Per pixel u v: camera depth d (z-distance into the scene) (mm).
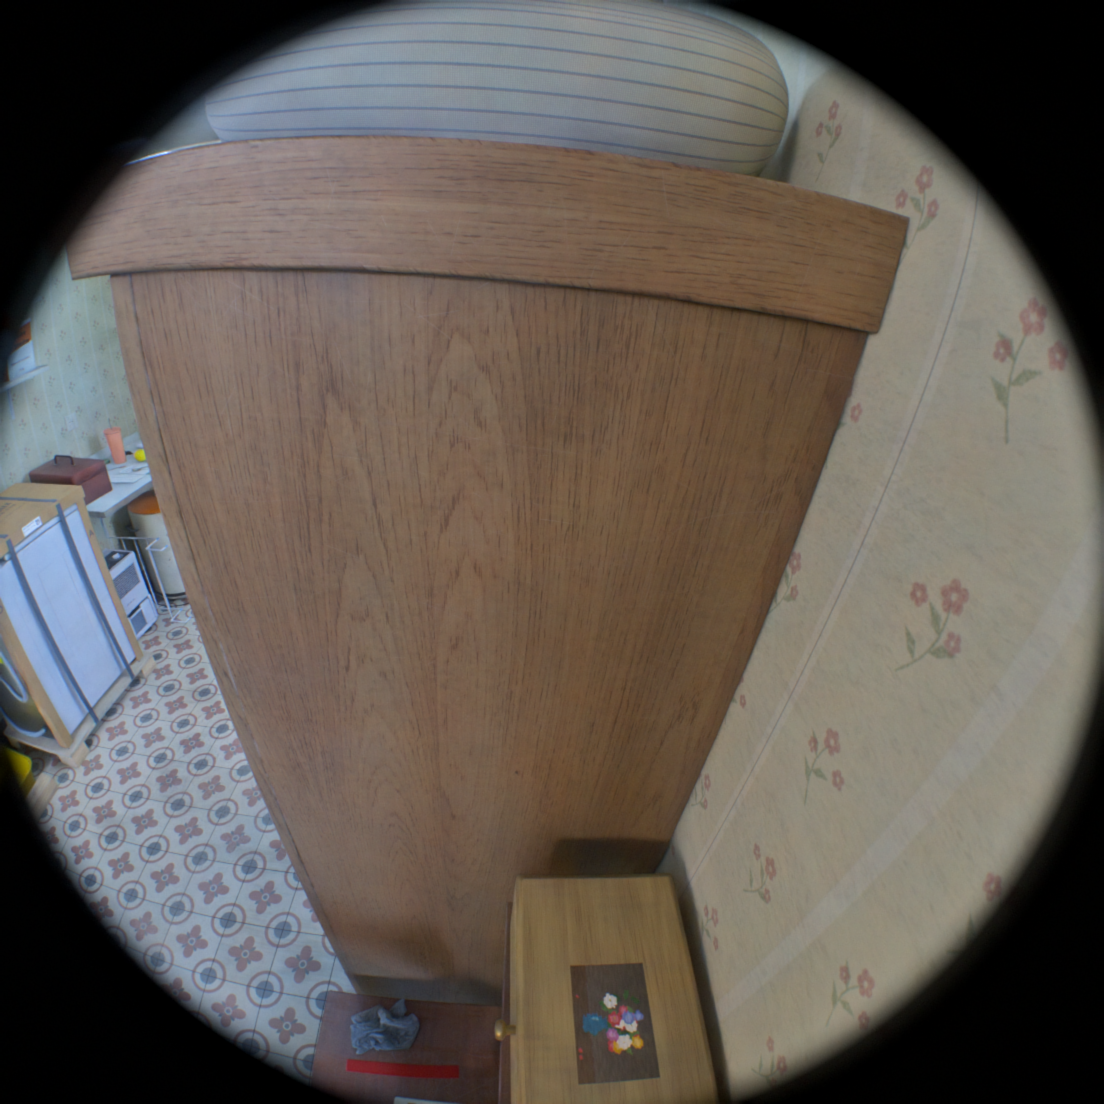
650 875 509
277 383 312
